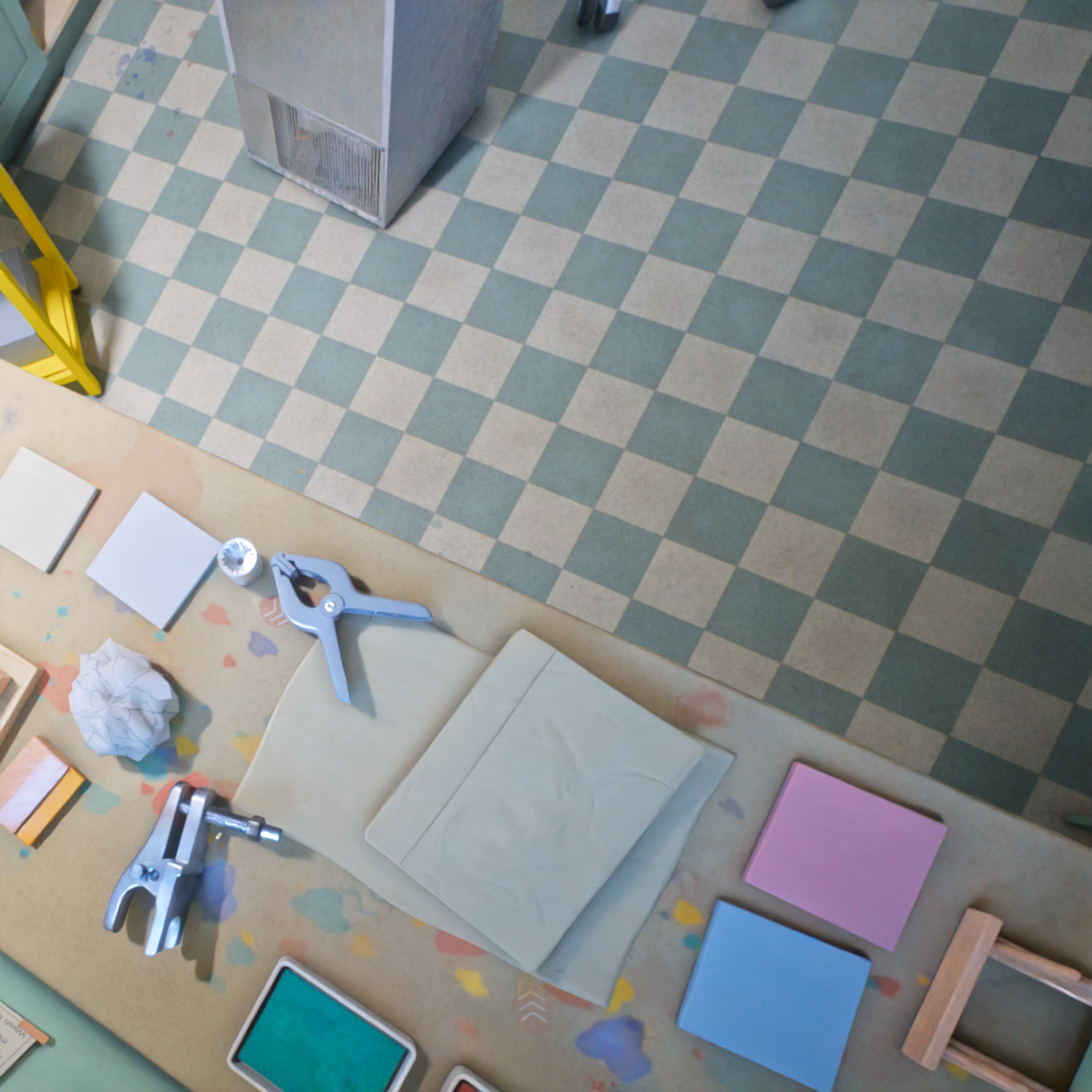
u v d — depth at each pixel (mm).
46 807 675
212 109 1803
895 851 527
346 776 630
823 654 1326
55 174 1880
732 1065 537
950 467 1326
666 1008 552
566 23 1628
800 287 1432
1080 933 504
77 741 692
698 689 580
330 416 1609
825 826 539
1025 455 1303
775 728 564
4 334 1538
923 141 1423
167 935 618
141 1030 637
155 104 1844
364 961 605
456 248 1604
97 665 629
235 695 664
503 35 1658
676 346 1467
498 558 1481
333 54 1284
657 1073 547
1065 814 1211
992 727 1252
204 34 1844
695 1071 542
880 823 531
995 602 1279
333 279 1659
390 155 1428
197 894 644
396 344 1601
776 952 533
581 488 1466
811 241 1440
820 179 1455
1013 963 499
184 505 705
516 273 1565
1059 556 1268
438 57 1335
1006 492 1301
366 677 640
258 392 1657
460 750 584
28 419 760
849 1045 523
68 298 1660
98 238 1820
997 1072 459
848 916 527
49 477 732
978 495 1310
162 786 666
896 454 1349
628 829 550
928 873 528
